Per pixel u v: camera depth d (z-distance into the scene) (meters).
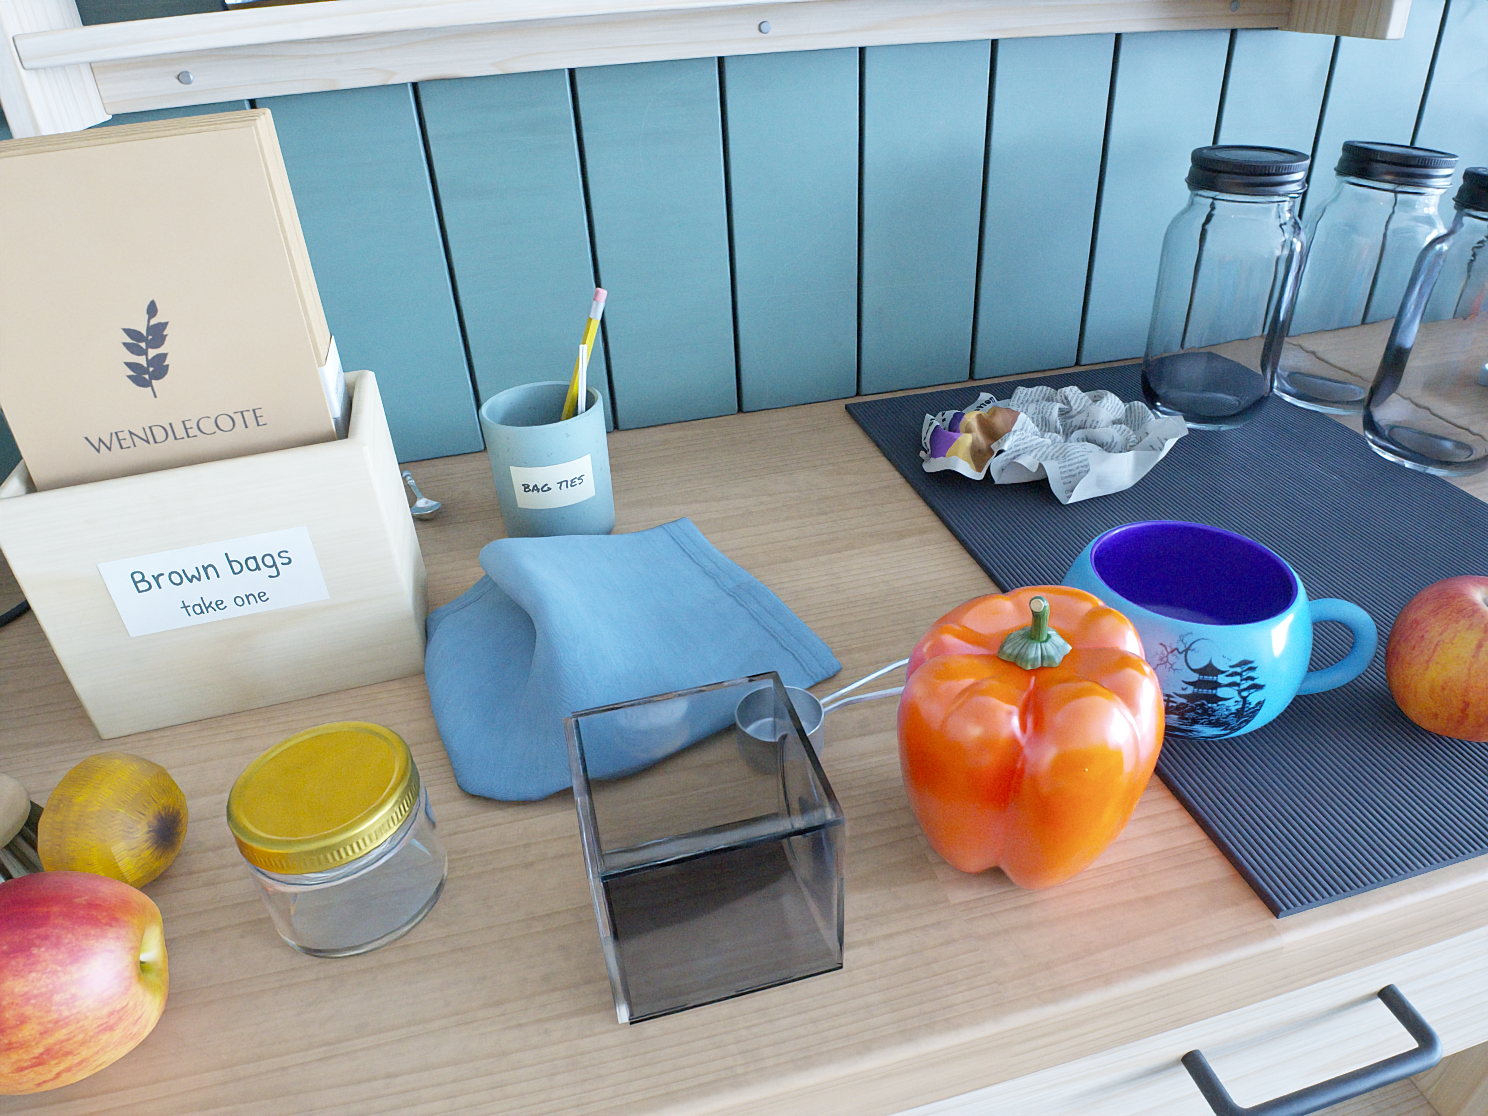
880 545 0.573
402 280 0.633
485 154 0.606
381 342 0.650
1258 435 0.665
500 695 0.451
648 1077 0.304
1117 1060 0.411
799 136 0.648
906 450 0.669
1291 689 0.391
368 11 0.465
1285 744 0.409
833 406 0.751
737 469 0.667
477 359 0.672
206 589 0.431
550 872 0.377
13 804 0.370
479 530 0.612
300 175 0.586
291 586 0.443
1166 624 0.383
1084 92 0.678
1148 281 0.770
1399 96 0.738
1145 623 0.387
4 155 0.359
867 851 0.379
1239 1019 0.421
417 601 0.495
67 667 0.430
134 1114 0.297
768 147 0.647
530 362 0.682
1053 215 0.721
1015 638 0.331
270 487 0.417
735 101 0.626
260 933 0.357
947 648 0.334
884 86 0.644
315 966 0.344
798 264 0.693
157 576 0.421
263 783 0.343
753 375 0.729
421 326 0.651
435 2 0.470
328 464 0.420
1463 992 0.476
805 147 0.652
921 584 0.536
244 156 0.376
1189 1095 0.451
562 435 0.538
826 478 0.649
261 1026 0.324
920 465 0.649
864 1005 0.322
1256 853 0.361
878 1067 0.307
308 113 0.570
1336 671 0.416
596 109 0.609
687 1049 0.312
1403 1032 0.481
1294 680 0.389
